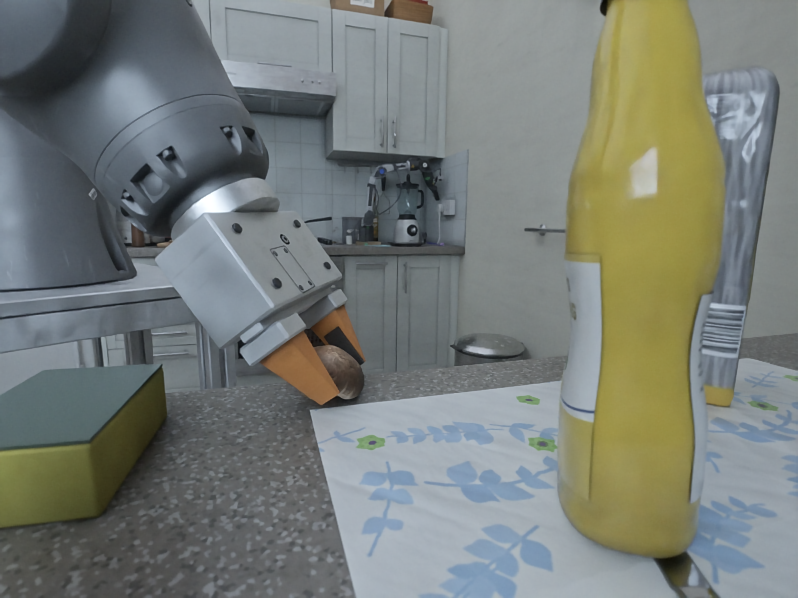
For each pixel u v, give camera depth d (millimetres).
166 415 247
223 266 218
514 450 216
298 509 171
